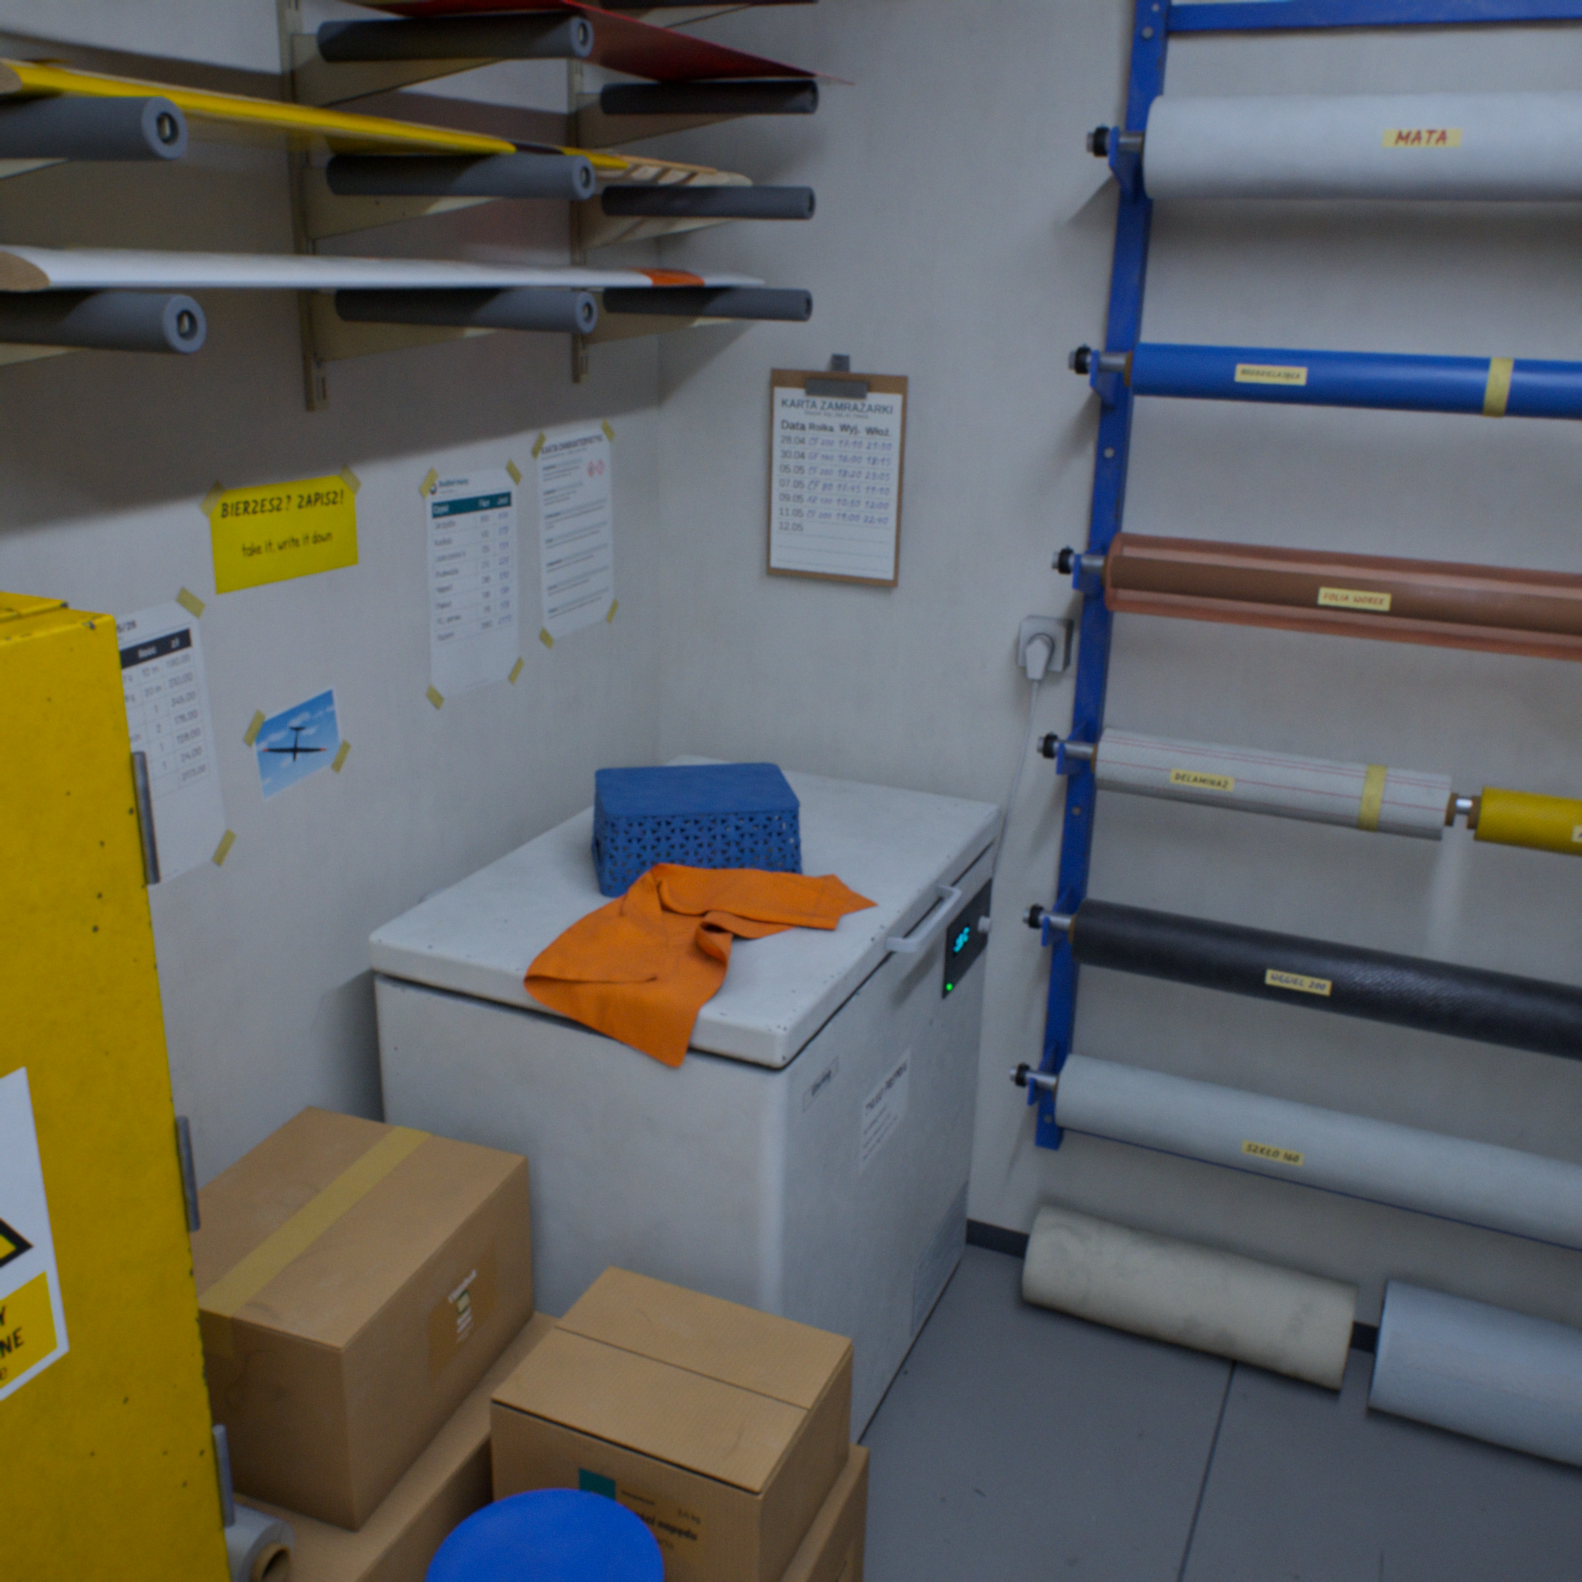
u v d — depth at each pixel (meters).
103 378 1.498
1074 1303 2.490
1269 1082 2.428
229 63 1.581
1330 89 1.996
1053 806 2.438
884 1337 2.263
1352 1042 2.355
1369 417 2.091
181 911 1.704
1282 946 2.171
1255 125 1.855
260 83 1.623
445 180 1.598
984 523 2.349
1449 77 1.940
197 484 1.629
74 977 0.974
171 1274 1.096
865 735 2.534
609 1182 1.844
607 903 1.952
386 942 1.877
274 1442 1.527
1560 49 1.885
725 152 2.343
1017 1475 2.217
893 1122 2.130
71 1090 0.986
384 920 2.048
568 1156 1.858
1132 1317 2.454
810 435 2.399
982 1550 2.086
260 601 1.742
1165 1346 2.493
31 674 0.909
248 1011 1.830
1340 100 1.832
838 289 2.334
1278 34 2.002
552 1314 1.947
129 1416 1.080
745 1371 1.588
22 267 1.082
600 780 2.096
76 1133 0.995
